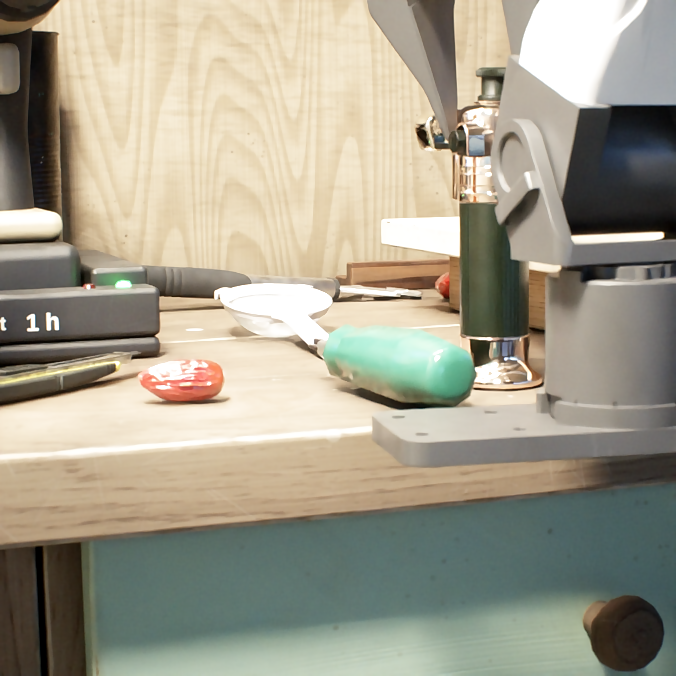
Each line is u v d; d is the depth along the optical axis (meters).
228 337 1.038
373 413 0.699
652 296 0.652
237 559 0.742
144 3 1.315
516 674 0.798
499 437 0.642
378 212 1.404
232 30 1.343
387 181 1.404
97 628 0.723
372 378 0.775
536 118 0.673
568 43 0.650
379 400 0.794
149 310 0.945
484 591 0.787
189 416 0.757
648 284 0.651
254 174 1.363
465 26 1.413
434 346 0.745
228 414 0.761
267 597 0.749
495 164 0.691
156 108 1.328
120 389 0.836
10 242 0.967
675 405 0.657
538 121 0.671
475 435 0.647
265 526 0.745
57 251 0.955
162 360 0.941
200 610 0.738
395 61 1.394
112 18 1.308
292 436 0.715
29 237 0.966
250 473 0.710
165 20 1.323
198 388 0.785
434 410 0.704
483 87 0.821
